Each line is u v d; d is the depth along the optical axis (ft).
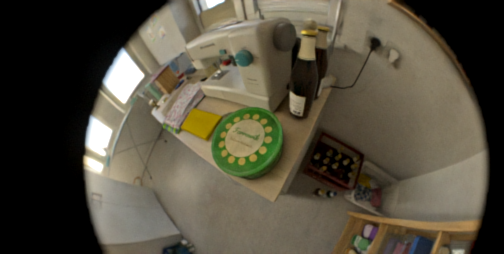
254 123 0.916
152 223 1.876
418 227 0.756
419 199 1.626
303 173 3.480
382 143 2.081
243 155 0.849
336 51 1.001
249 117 0.933
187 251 2.482
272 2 0.567
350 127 2.311
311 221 3.177
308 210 3.258
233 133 0.898
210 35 0.374
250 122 0.919
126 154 2.000
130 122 1.766
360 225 2.789
